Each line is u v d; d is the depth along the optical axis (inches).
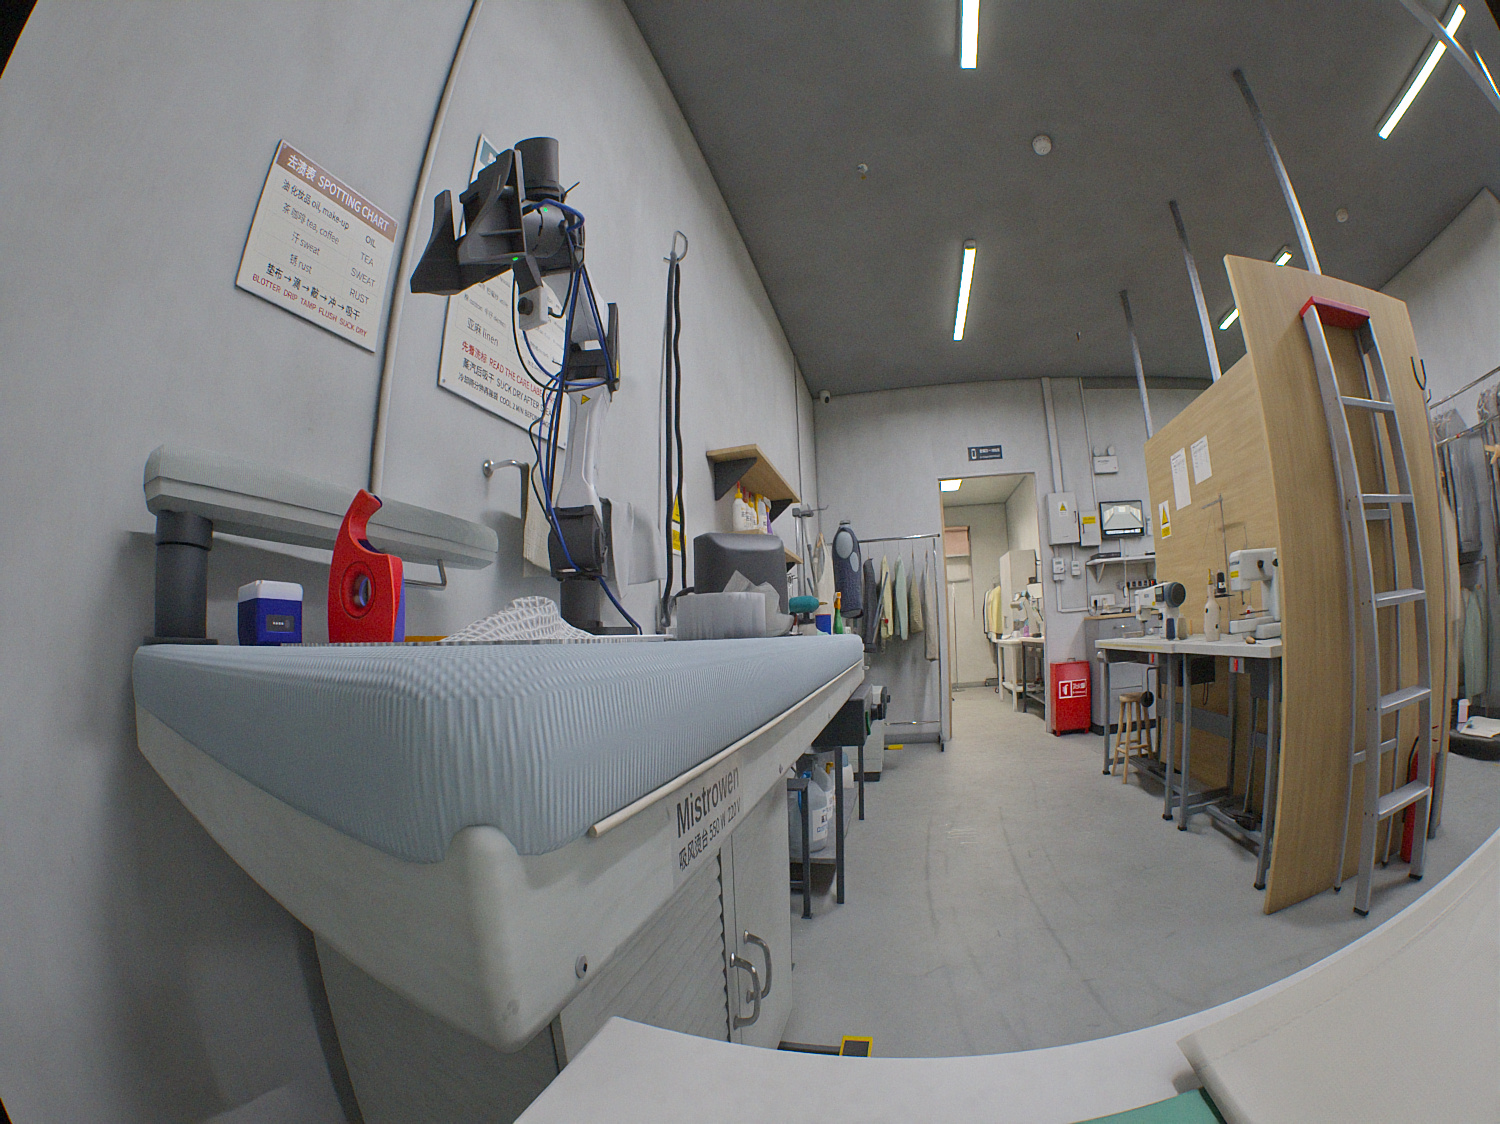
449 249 18.42
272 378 20.38
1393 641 38.13
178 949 11.63
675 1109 4.26
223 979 13.84
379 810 4.84
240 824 6.57
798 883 76.62
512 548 42.71
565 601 29.95
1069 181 92.23
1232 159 68.40
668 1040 5.35
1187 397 171.88
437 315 33.45
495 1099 14.74
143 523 12.79
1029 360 177.33
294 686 5.56
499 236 17.40
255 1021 14.96
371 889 5.14
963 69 71.01
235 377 17.87
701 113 83.11
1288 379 45.92
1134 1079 3.44
